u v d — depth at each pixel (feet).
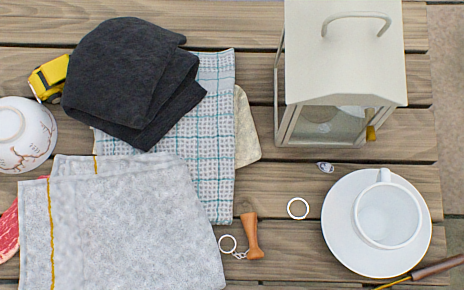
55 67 2.885
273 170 2.908
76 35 3.081
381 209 2.808
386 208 2.783
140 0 3.136
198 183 2.814
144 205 2.747
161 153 2.717
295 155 2.929
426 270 2.732
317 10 2.303
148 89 2.740
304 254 2.807
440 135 5.504
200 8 3.128
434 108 5.570
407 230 2.657
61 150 2.925
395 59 2.312
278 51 2.818
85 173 2.824
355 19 2.251
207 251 2.718
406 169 2.916
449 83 5.635
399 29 2.370
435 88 5.621
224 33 3.093
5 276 2.771
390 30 2.328
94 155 2.925
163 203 2.716
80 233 2.750
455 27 5.780
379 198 2.745
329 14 2.265
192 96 2.823
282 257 2.802
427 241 2.739
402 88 2.305
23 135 2.782
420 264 2.801
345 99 2.235
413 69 3.050
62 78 2.872
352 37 2.233
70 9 3.118
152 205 2.738
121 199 2.762
